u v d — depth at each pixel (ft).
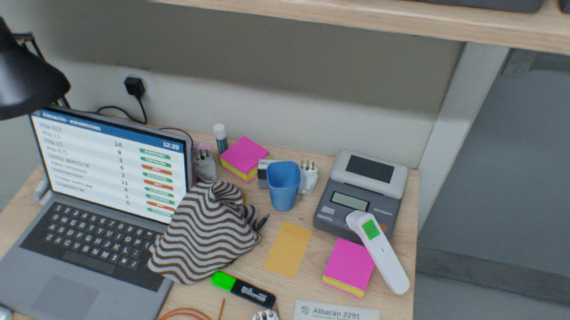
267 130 3.144
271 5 1.243
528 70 2.644
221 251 2.392
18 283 2.445
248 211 2.770
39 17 2.808
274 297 2.387
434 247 4.531
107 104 3.368
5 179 4.971
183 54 2.755
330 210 2.591
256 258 2.585
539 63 2.590
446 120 2.598
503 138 3.122
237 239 2.377
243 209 2.778
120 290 2.412
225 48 2.631
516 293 4.886
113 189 2.605
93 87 3.244
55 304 2.363
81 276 2.468
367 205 2.624
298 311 2.369
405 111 2.677
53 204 2.789
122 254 2.554
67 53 3.016
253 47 2.573
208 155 2.959
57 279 2.457
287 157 3.091
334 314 2.356
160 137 2.265
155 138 2.278
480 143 3.215
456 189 3.701
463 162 3.419
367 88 2.607
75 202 2.800
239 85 2.851
